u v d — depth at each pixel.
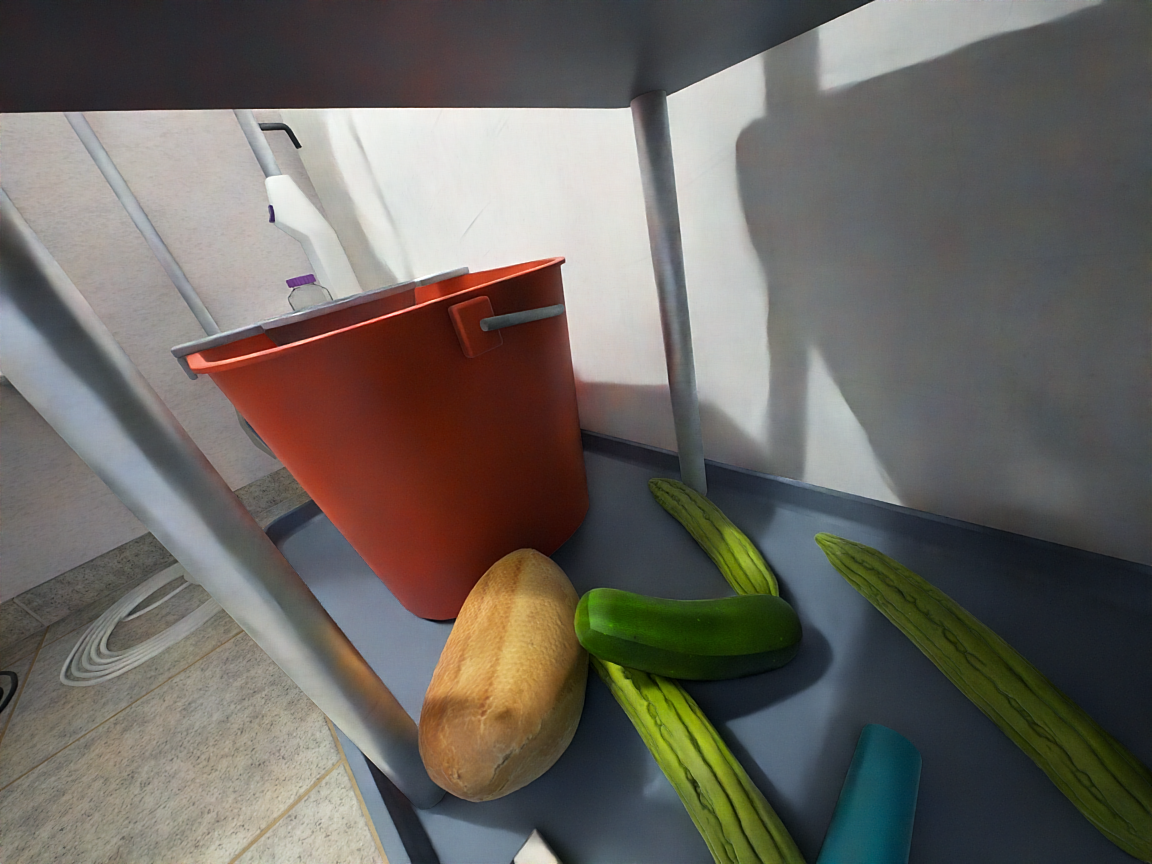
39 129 0.629
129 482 0.123
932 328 0.283
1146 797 0.154
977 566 0.286
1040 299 0.241
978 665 0.207
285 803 0.377
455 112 0.495
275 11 0.103
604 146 0.385
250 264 0.845
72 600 0.736
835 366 0.339
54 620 0.724
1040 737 0.181
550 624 0.244
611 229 0.424
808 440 0.388
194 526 0.135
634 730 0.244
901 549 0.312
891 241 0.276
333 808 0.364
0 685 0.607
